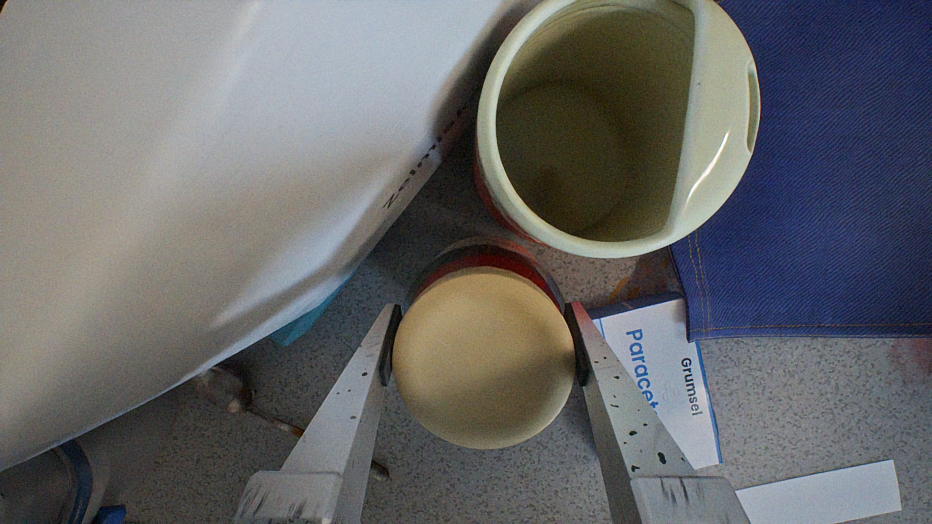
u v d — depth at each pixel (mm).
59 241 53
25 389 63
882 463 238
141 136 50
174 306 77
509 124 218
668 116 157
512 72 142
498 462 253
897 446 236
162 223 60
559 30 130
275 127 65
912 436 235
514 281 132
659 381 219
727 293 222
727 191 108
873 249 219
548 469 252
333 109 74
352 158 96
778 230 220
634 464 96
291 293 135
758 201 219
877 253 219
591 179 219
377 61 75
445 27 89
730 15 208
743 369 235
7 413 64
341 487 93
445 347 136
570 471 251
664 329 215
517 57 127
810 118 212
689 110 103
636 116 187
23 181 52
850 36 206
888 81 207
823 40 207
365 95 80
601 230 181
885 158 212
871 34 205
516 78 162
